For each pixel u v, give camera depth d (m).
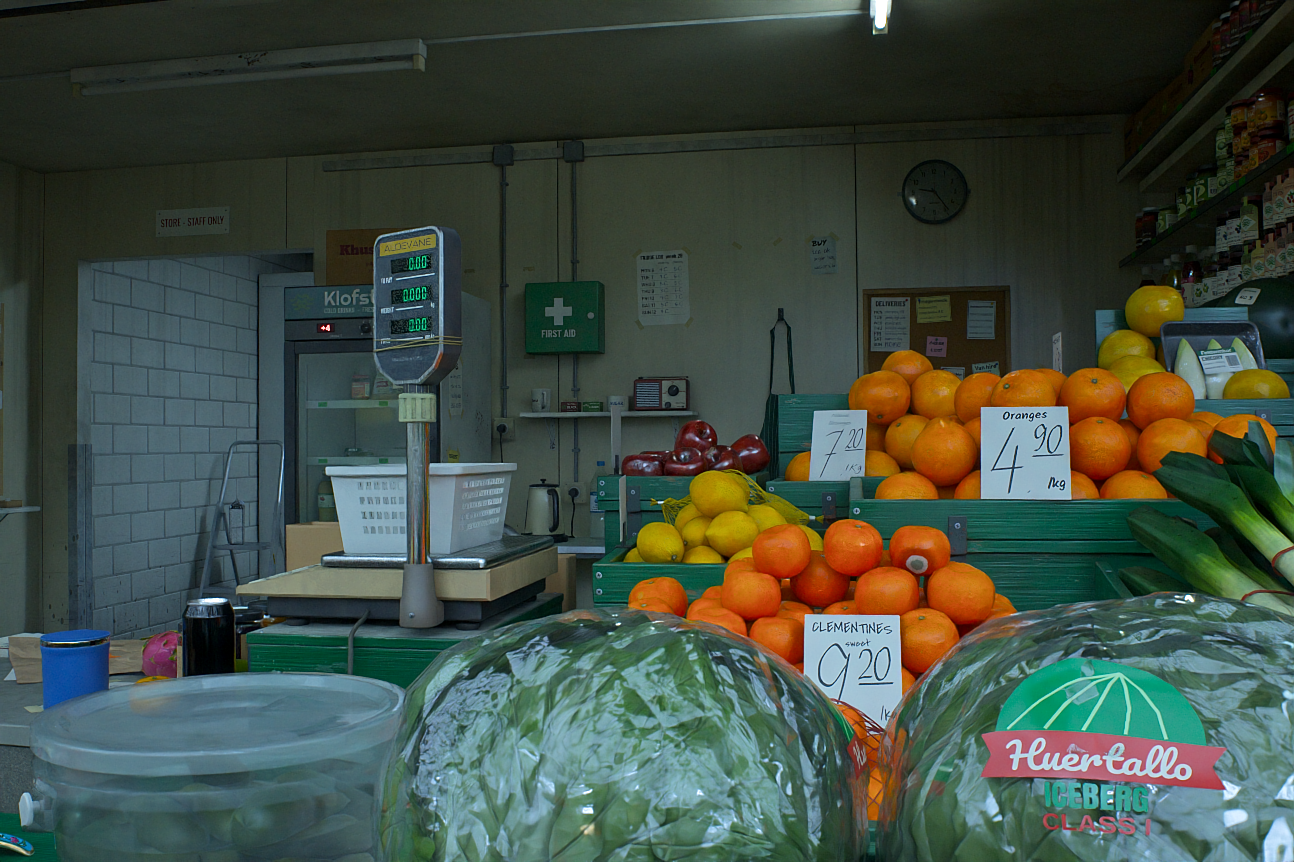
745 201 4.647
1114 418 1.485
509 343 4.807
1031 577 1.408
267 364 7.136
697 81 4.009
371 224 4.921
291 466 4.256
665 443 4.687
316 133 4.621
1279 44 2.914
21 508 4.777
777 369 4.615
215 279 6.687
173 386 6.258
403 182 4.899
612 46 3.647
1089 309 4.412
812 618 1.124
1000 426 1.449
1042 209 4.448
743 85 4.057
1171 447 1.401
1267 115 2.850
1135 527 1.263
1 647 1.930
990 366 4.460
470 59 3.755
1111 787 0.305
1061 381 1.551
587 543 4.401
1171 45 3.625
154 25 3.391
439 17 3.378
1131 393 1.489
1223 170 3.200
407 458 1.405
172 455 6.241
